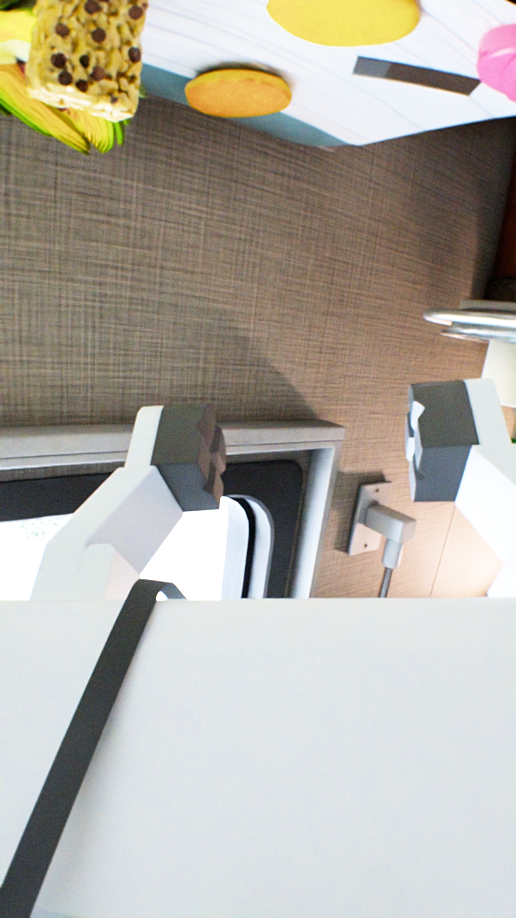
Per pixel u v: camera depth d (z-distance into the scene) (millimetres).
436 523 915
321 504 658
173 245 462
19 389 432
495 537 87
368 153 543
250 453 606
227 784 53
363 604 62
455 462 84
